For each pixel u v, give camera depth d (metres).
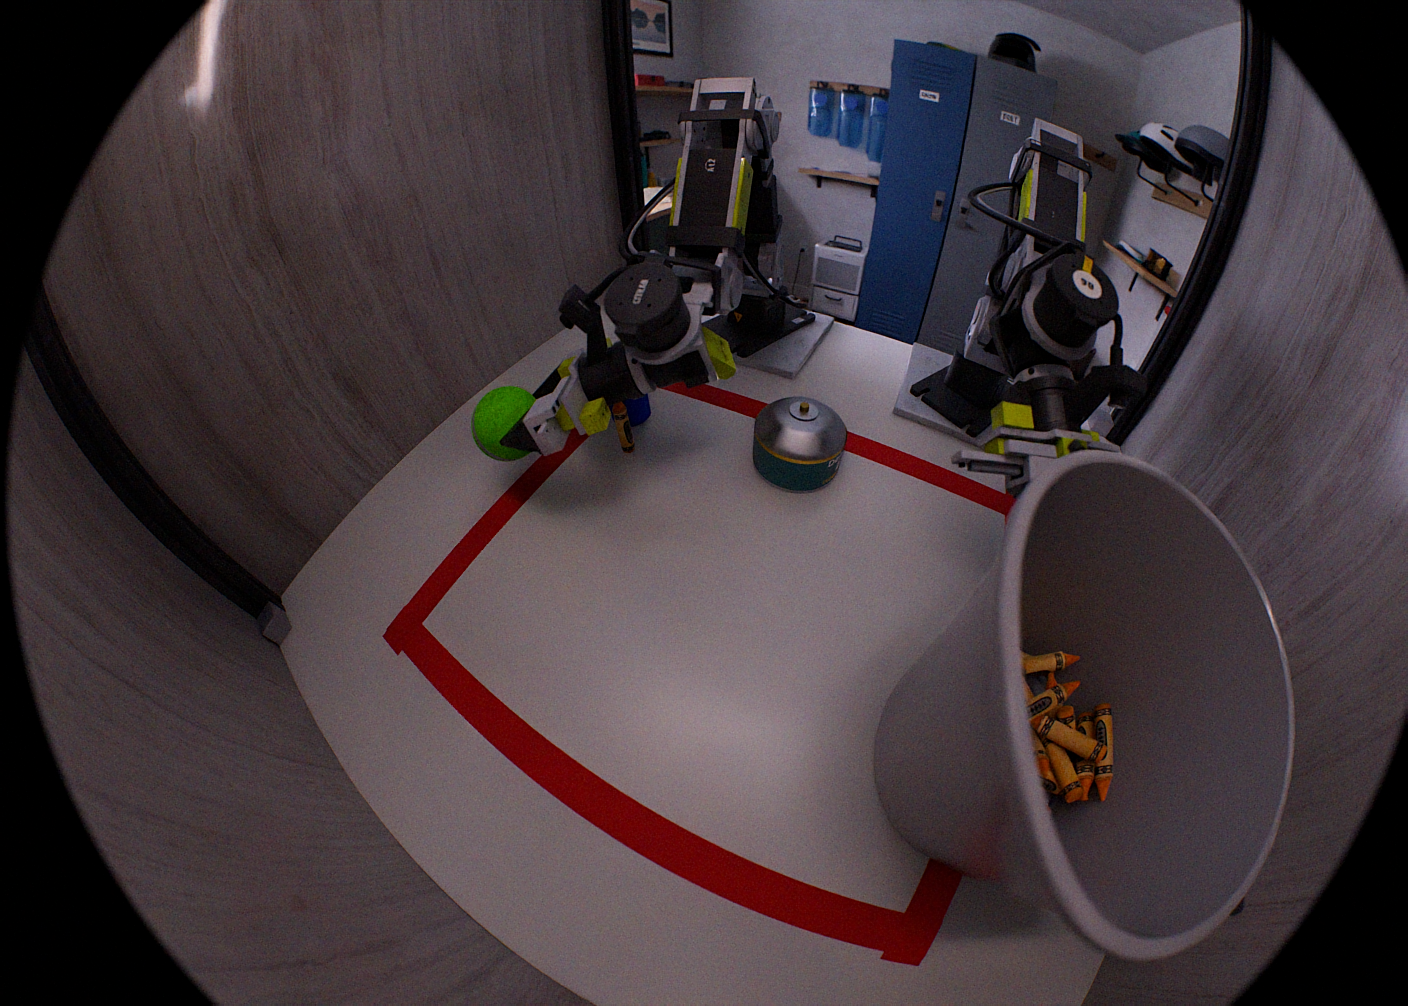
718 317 0.706
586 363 0.370
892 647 0.355
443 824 0.235
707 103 1.984
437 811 0.242
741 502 0.467
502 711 0.313
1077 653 0.271
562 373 0.372
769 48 1.529
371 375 0.428
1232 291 0.217
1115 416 0.534
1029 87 0.819
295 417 0.336
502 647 0.353
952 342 1.986
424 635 0.354
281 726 0.202
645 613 0.382
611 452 0.520
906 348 0.696
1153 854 0.089
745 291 0.622
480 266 0.519
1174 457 0.371
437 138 0.332
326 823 0.154
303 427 0.352
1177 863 0.065
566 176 0.566
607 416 0.366
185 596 0.164
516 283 0.599
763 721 0.317
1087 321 0.194
